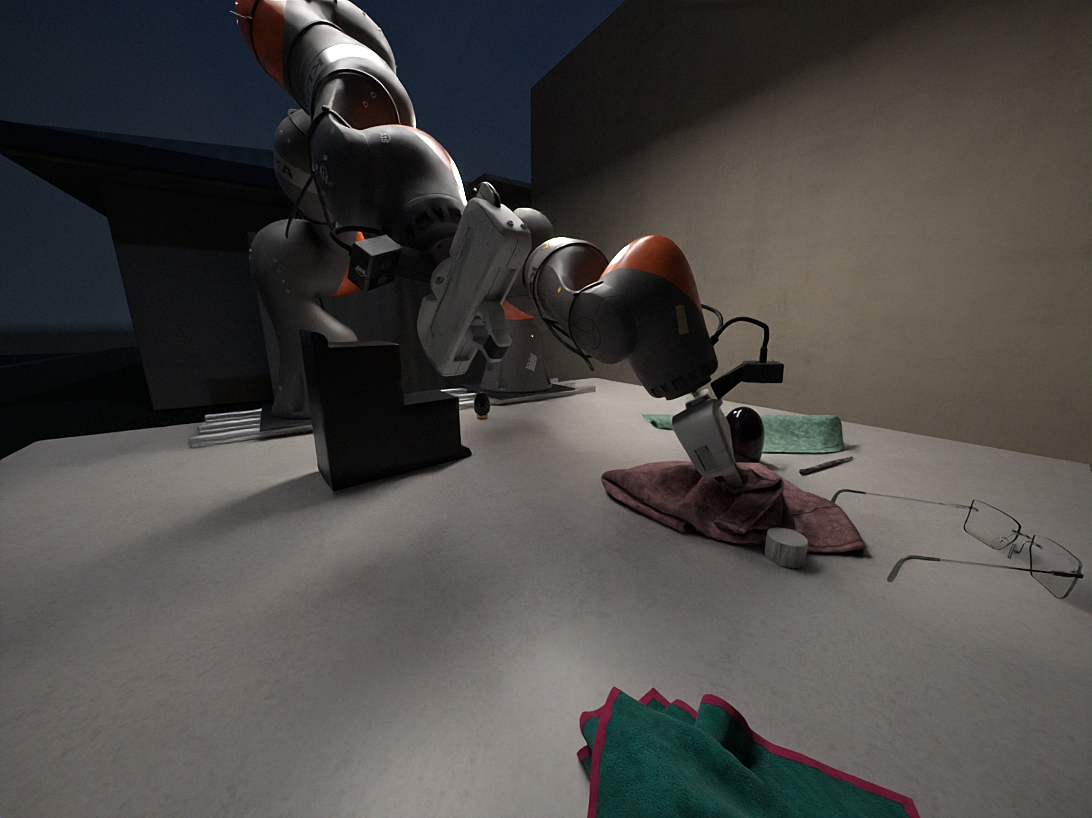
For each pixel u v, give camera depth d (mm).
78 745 226
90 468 652
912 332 1190
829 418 747
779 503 459
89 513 499
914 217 1154
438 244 410
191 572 382
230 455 714
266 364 4840
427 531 456
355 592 354
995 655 287
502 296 390
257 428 819
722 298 1684
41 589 358
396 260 379
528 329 1197
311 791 204
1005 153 999
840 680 267
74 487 577
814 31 1297
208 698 255
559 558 404
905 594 351
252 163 4225
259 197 4367
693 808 170
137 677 270
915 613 328
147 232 4055
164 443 784
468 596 349
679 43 1699
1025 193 981
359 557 406
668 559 402
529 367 1198
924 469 644
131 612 330
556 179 2520
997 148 1009
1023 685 263
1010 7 964
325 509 509
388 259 365
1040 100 945
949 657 285
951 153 1076
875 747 225
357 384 555
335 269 872
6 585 364
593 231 2296
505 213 350
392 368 584
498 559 403
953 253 1097
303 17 509
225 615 326
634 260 461
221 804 199
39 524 472
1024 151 974
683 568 388
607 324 454
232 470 642
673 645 296
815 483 589
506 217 344
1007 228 1012
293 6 514
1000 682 265
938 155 1097
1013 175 993
